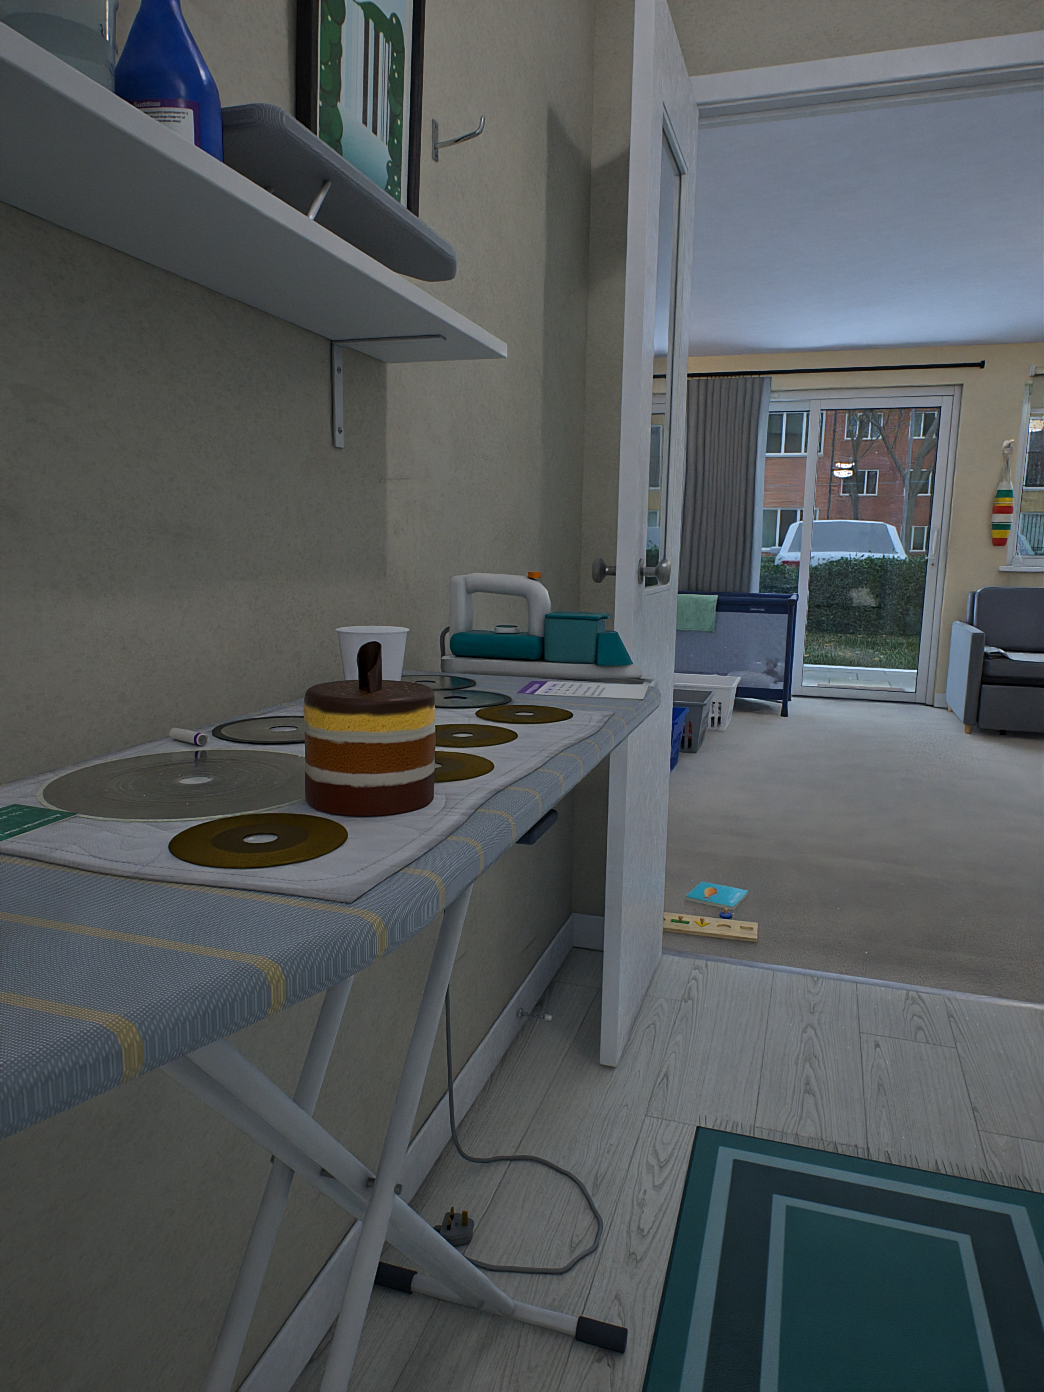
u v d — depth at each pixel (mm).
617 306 2171
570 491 2160
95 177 611
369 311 957
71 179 615
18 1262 741
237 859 503
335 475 1132
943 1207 1499
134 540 811
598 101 2114
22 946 399
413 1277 1314
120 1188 850
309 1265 1204
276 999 389
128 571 807
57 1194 776
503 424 1693
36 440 704
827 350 6128
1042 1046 2003
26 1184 744
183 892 462
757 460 6326
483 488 1617
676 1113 1745
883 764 4594
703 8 2019
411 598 1365
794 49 1979
